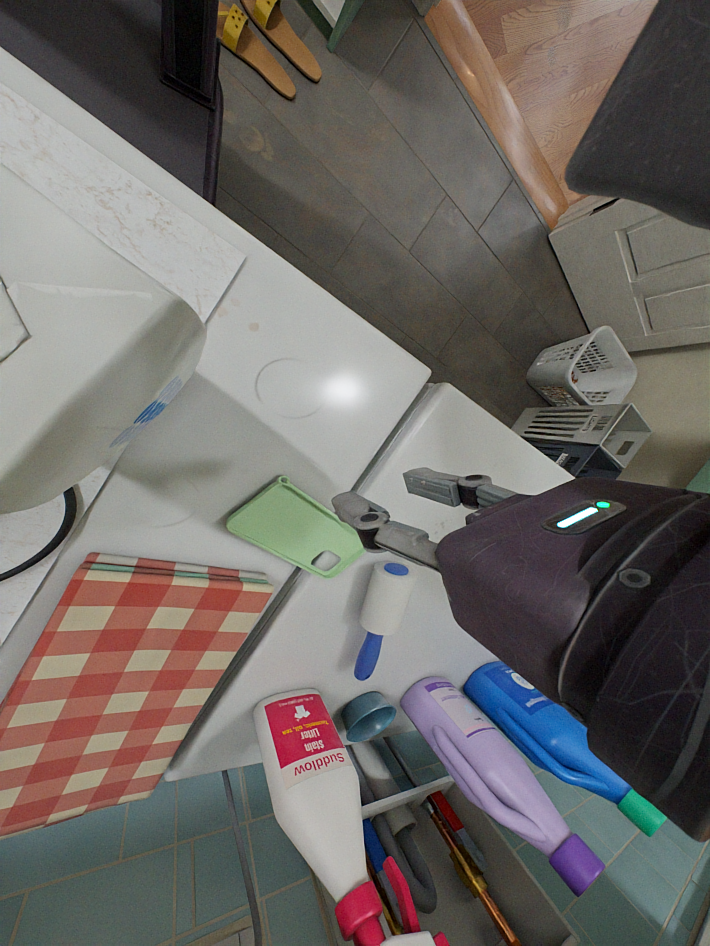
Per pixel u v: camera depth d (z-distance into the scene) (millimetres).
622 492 71
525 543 61
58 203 169
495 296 1443
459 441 369
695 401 1529
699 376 1566
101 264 70
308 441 286
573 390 1545
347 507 129
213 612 267
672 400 1604
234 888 354
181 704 290
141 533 254
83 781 276
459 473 389
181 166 669
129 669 255
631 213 1206
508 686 577
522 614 53
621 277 1438
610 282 1482
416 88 1015
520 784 399
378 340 279
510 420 1801
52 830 344
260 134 896
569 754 478
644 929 479
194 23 518
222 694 366
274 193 960
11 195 61
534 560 56
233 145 881
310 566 335
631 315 1581
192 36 536
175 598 249
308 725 361
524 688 577
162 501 252
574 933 375
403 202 1125
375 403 302
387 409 310
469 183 1200
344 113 960
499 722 551
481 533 68
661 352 1754
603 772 464
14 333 67
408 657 498
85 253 69
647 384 1729
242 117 868
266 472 280
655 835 672
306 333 251
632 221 1227
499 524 70
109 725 266
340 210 1051
